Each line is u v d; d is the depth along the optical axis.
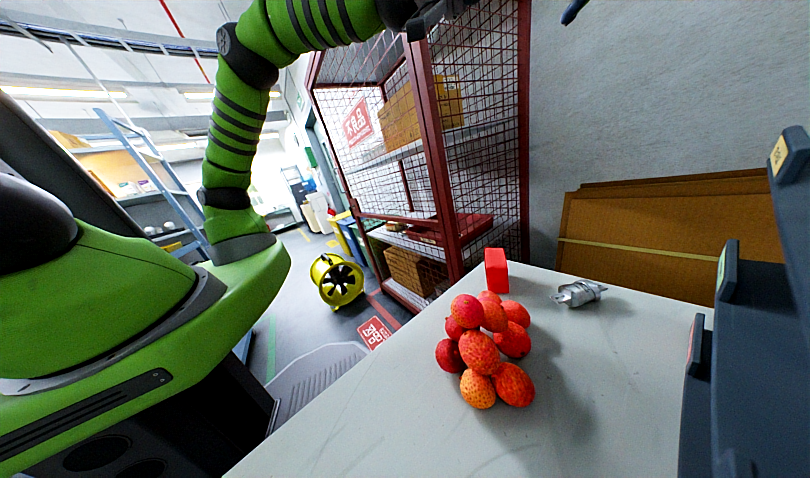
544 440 0.154
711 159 0.522
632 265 0.620
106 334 0.218
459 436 0.168
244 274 0.394
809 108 0.436
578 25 0.595
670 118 0.540
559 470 0.140
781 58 0.436
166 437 0.400
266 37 0.366
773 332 0.118
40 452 0.220
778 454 0.085
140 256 0.256
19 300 0.187
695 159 0.537
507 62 0.756
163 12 2.263
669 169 0.571
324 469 0.173
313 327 1.461
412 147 0.635
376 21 0.314
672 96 0.526
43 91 2.104
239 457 0.521
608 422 0.155
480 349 0.171
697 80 0.497
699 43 0.481
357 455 0.175
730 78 0.472
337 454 0.179
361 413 0.204
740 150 0.493
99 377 0.218
